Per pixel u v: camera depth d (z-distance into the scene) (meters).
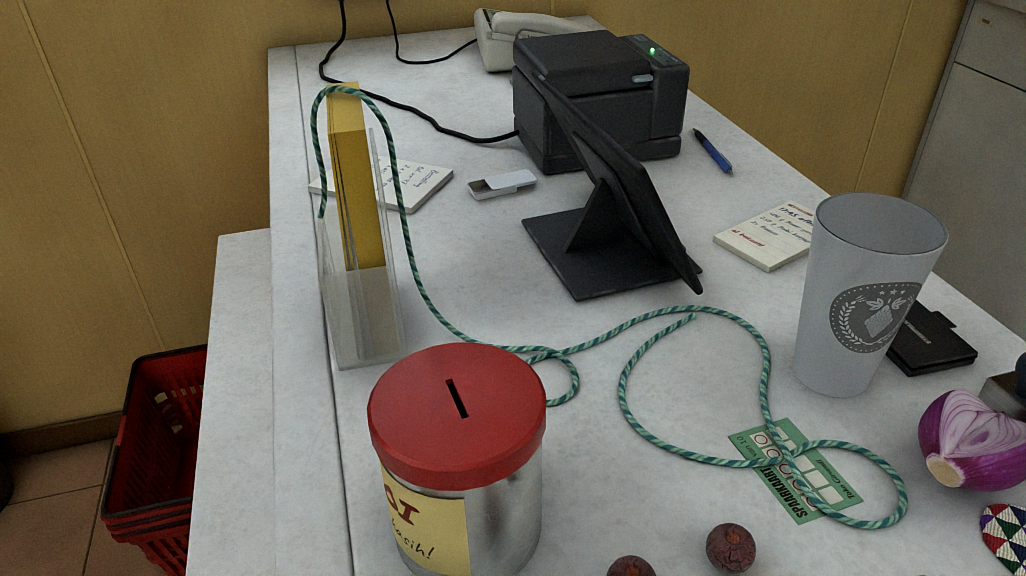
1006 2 1.598
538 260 0.747
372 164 0.916
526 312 0.676
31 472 1.675
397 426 0.397
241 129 1.420
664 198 0.848
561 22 1.187
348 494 0.511
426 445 0.385
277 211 0.841
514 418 0.400
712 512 0.492
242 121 1.412
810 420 0.558
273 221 0.823
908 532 0.476
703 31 1.575
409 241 0.613
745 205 0.831
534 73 0.746
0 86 1.260
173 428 1.779
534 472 0.421
